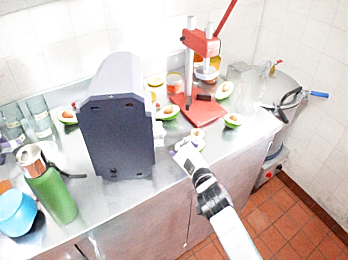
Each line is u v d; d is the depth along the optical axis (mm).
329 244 1274
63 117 852
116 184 664
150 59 1109
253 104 952
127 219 658
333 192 1265
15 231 504
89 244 627
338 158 1180
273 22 1310
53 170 475
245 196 1184
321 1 996
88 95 514
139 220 700
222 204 479
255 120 871
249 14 1302
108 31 930
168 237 918
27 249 513
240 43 1404
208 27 702
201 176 544
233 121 805
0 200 535
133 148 592
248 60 1545
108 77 570
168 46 1133
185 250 1175
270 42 1383
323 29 1042
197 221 994
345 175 1161
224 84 981
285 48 1296
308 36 1134
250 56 1532
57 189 493
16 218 503
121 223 653
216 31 736
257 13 1333
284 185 1643
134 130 552
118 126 539
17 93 862
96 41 926
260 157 969
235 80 1225
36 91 903
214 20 1192
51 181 469
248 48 1473
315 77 1176
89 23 870
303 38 1165
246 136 804
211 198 489
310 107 1265
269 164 1266
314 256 1232
